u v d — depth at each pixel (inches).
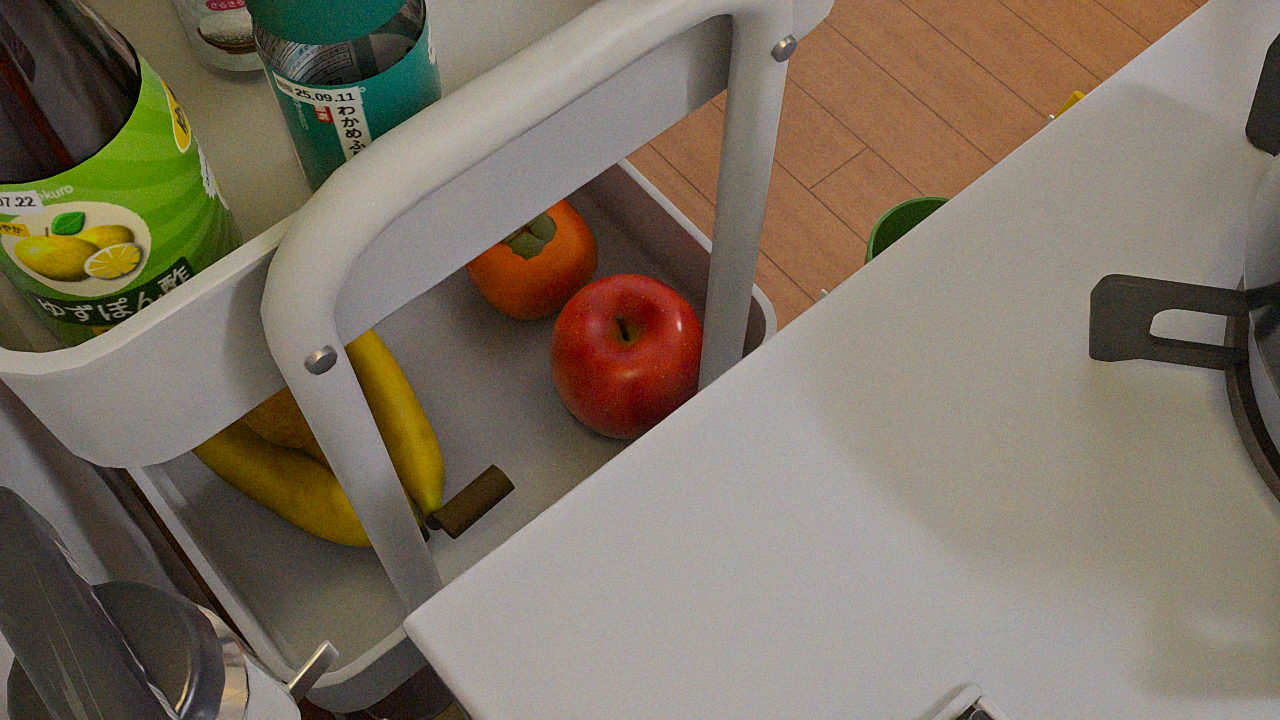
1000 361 14.02
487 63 17.38
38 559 5.69
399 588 20.17
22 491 21.71
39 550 5.73
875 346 14.09
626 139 16.31
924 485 13.32
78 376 12.52
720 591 12.76
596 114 15.39
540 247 28.22
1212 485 13.34
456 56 17.44
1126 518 13.16
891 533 13.06
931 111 55.70
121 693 5.41
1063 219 14.91
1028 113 55.71
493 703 12.22
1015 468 13.41
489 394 28.85
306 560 26.96
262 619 26.29
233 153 16.64
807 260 52.00
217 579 23.97
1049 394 13.83
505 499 27.66
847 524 13.11
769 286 51.40
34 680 5.47
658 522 13.10
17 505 5.86
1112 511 13.19
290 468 26.49
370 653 23.34
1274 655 12.48
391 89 13.99
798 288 51.37
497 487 25.30
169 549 44.20
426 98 14.67
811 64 56.89
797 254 52.13
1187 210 14.99
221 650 6.31
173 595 6.28
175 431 14.13
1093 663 12.44
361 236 12.41
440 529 27.32
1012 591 12.78
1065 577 12.85
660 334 26.20
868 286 14.46
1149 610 12.69
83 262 12.68
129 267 13.03
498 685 12.30
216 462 26.60
